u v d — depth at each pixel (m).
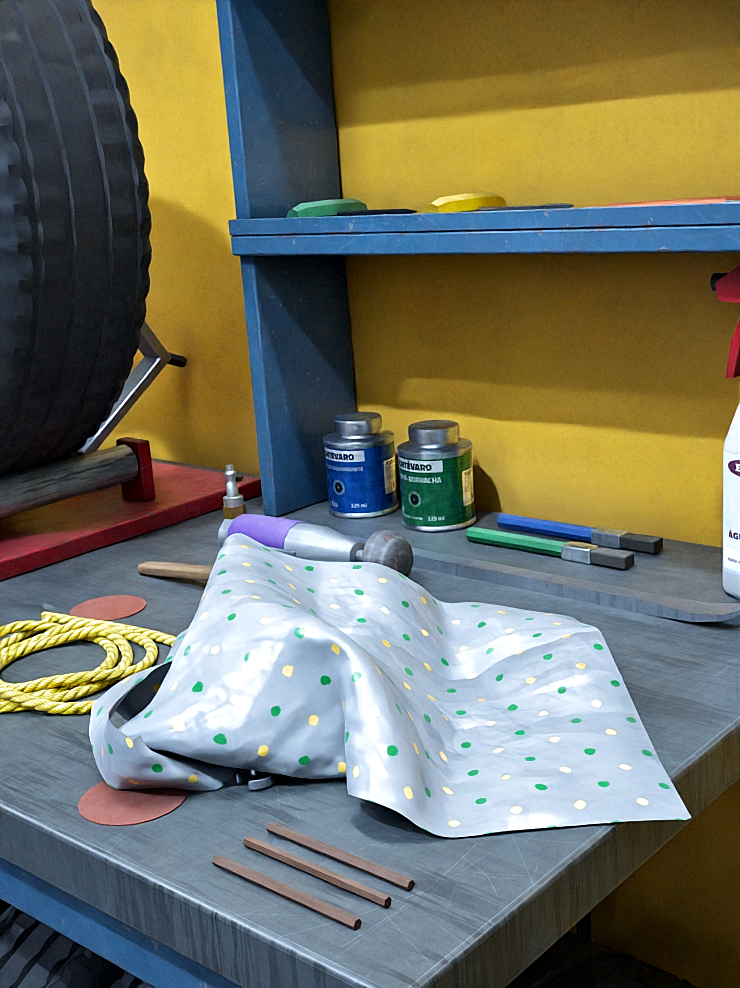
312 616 0.745
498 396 1.256
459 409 1.292
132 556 1.211
